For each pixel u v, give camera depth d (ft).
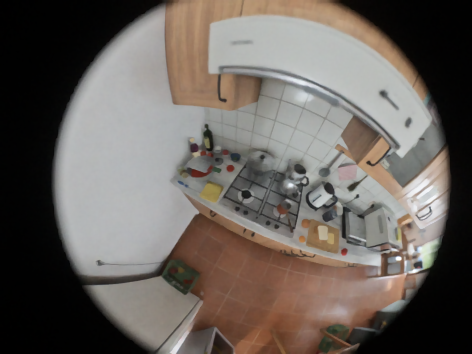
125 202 1.278
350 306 1.917
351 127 1.278
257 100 1.890
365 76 0.224
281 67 0.449
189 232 4.230
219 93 1.021
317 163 2.406
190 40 0.515
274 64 0.447
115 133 0.753
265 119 2.185
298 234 2.148
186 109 1.979
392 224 1.396
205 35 0.474
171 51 0.623
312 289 3.099
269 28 0.237
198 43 0.566
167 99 1.388
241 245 4.312
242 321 2.092
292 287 3.235
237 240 4.426
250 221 2.199
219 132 3.007
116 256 0.913
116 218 1.060
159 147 1.798
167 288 1.905
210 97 1.220
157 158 1.858
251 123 2.402
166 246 2.972
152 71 0.744
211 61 0.516
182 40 0.496
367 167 0.945
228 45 0.389
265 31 0.262
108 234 0.821
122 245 1.154
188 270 2.892
